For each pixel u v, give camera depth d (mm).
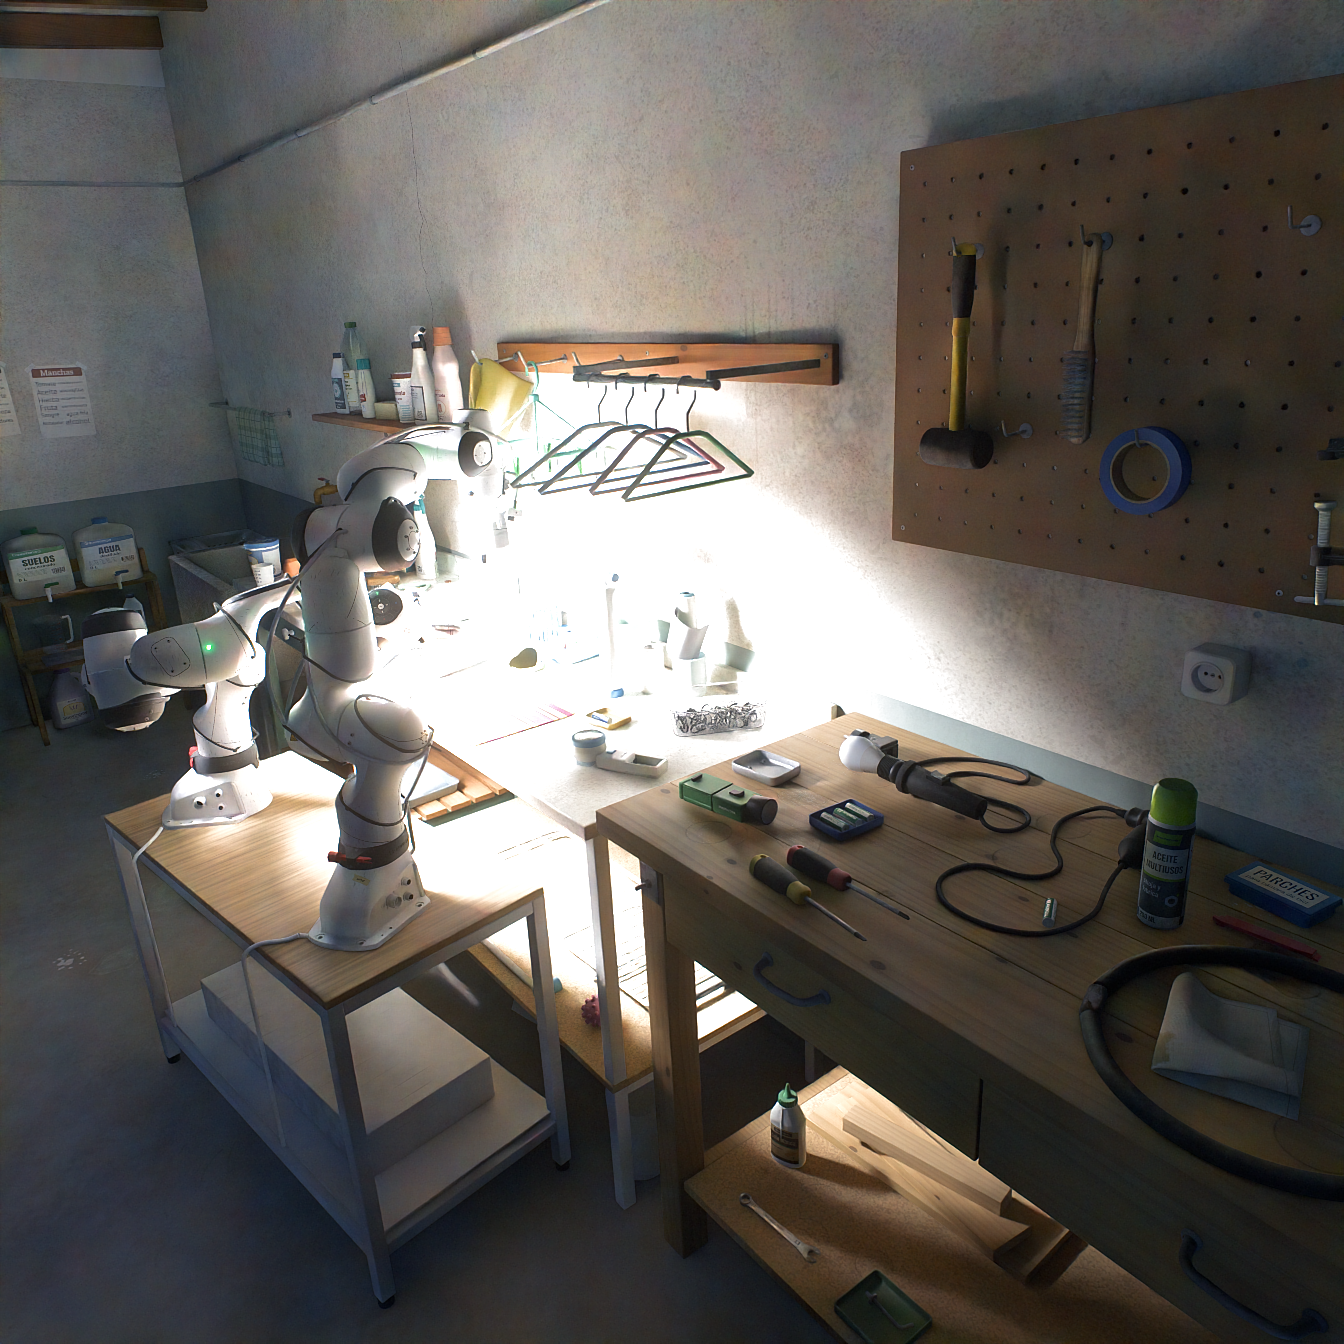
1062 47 1379
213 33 3829
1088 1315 1581
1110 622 1525
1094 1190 1094
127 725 1832
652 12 1977
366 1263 1944
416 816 2986
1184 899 1272
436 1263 1936
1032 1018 1143
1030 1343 1544
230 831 2186
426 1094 1997
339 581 1658
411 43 2715
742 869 1468
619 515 2476
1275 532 1289
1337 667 1294
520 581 2953
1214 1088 1030
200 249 4586
